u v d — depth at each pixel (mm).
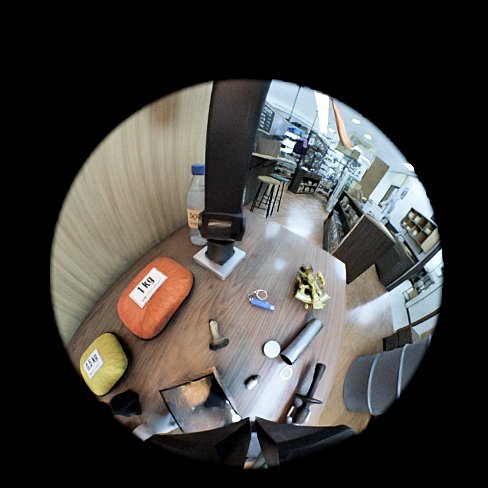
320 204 3252
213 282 285
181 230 363
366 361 709
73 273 112
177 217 340
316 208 2874
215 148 93
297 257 389
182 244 332
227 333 229
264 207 2141
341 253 1247
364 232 945
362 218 876
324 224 2289
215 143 88
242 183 133
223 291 278
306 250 422
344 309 310
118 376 109
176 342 198
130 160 125
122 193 154
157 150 156
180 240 339
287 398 169
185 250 322
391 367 416
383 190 2348
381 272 1715
